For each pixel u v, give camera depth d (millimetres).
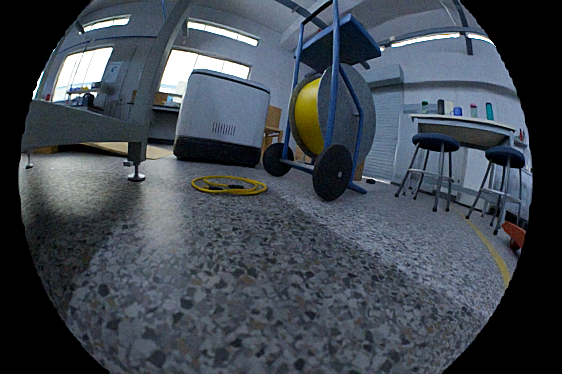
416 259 138
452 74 1156
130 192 199
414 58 1845
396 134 2600
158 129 2689
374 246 181
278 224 224
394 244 186
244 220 217
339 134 514
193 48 2487
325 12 1887
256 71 3448
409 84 2159
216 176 467
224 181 441
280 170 723
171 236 134
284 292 98
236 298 84
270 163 688
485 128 307
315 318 74
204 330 53
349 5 1485
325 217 284
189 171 488
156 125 2640
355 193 635
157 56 208
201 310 66
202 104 689
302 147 666
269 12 2500
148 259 90
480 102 763
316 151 654
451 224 293
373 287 101
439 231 237
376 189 981
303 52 575
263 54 3378
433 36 659
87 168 225
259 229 199
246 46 3088
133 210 152
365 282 109
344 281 113
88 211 98
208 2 1963
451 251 138
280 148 695
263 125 914
